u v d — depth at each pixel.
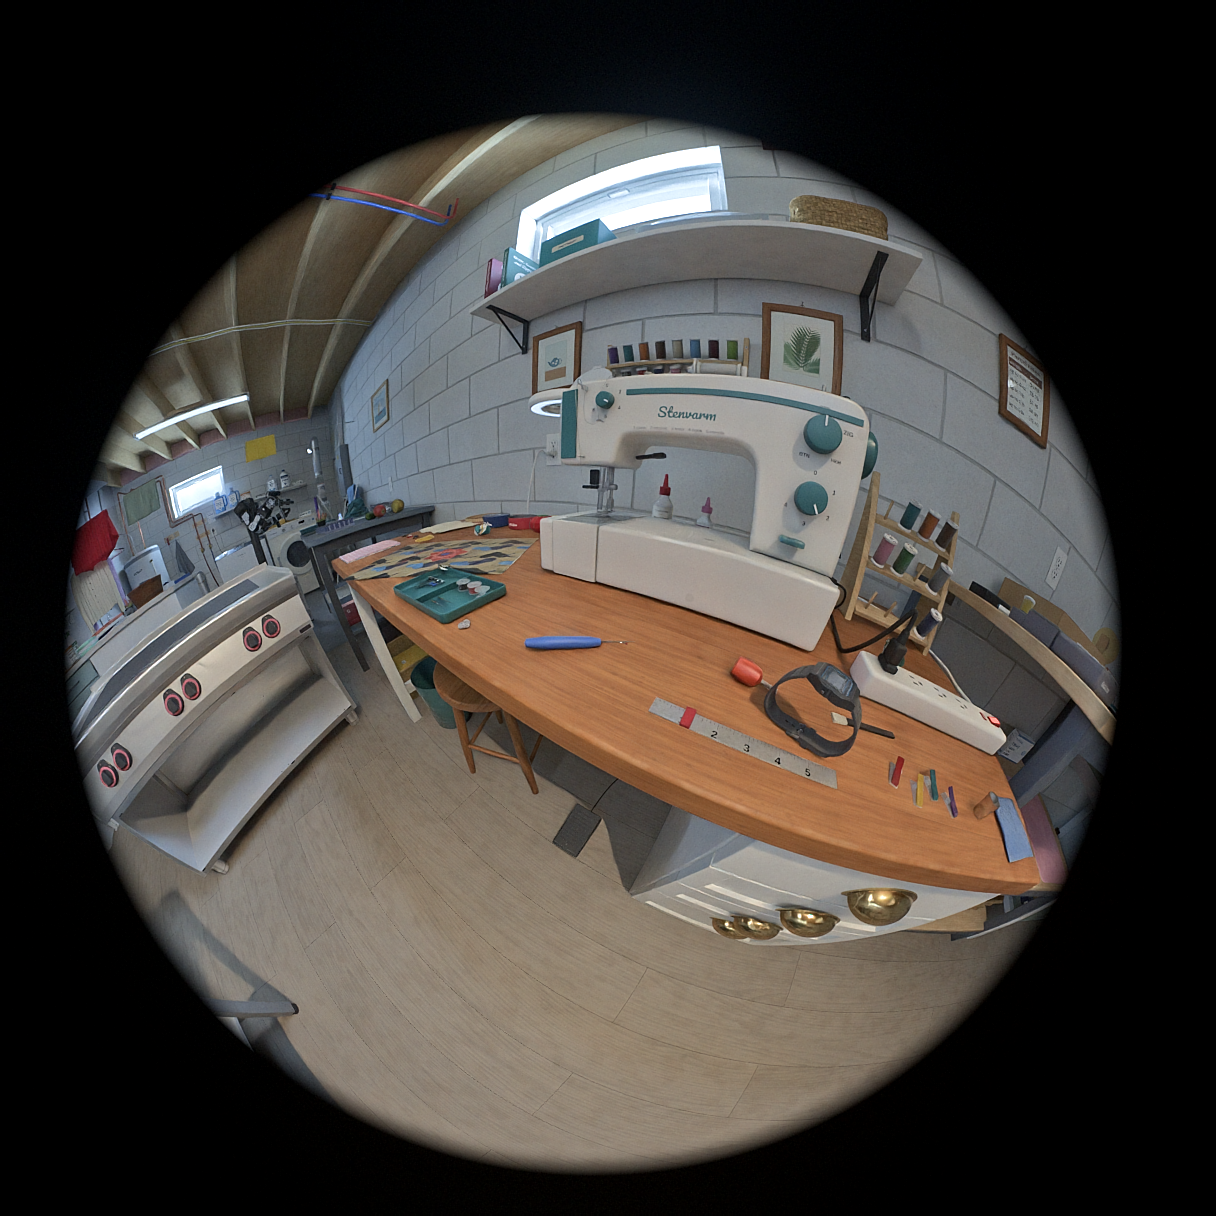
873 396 0.240
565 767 0.904
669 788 0.144
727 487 0.573
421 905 0.443
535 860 0.622
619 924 0.475
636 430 0.269
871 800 0.105
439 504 1.240
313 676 0.961
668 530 0.324
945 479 0.213
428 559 0.476
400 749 0.875
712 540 0.299
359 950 0.262
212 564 1.158
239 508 0.685
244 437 0.933
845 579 0.369
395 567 0.444
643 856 0.644
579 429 0.302
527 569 0.418
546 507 0.903
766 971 0.294
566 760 0.929
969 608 0.270
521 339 0.568
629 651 0.242
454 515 1.212
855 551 0.336
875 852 0.077
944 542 0.199
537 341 0.544
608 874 0.599
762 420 0.191
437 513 1.287
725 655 0.243
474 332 0.602
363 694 1.085
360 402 1.244
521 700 0.189
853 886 0.105
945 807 0.074
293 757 0.590
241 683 0.395
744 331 0.316
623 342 0.468
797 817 0.110
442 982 0.275
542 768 0.894
